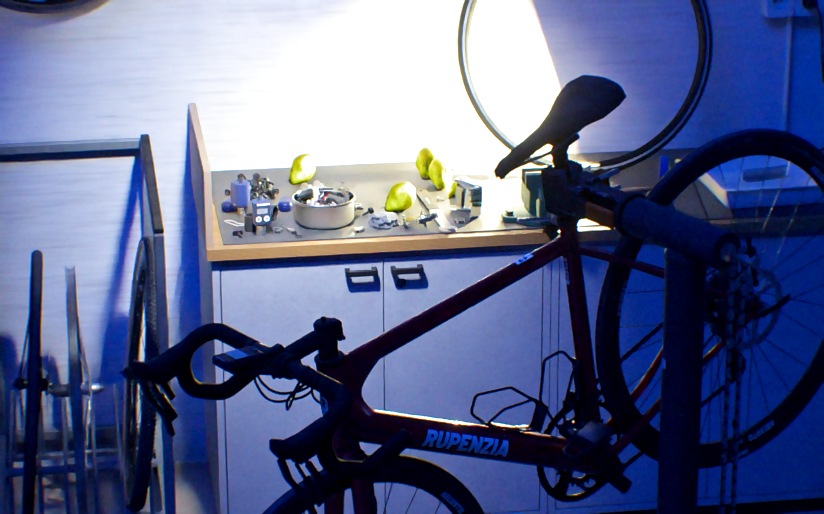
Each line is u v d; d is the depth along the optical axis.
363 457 4.050
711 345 6.070
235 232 5.854
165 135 6.324
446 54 6.361
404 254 5.868
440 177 6.186
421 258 5.879
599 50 6.418
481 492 6.114
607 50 6.421
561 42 6.395
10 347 6.458
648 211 3.999
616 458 4.387
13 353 6.464
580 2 6.366
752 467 6.202
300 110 6.354
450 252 5.883
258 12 6.250
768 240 5.996
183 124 6.321
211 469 6.359
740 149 4.428
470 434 4.209
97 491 5.825
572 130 4.138
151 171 5.963
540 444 4.316
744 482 6.213
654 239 3.984
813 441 6.202
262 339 5.889
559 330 5.996
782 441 6.189
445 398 6.013
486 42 6.366
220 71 6.288
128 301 6.462
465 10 6.229
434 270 5.894
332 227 5.890
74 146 6.252
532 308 5.965
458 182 5.965
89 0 6.075
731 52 6.474
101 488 6.463
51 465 6.255
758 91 6.522
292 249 5.801
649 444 4.498
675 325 3.980
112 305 6.460
